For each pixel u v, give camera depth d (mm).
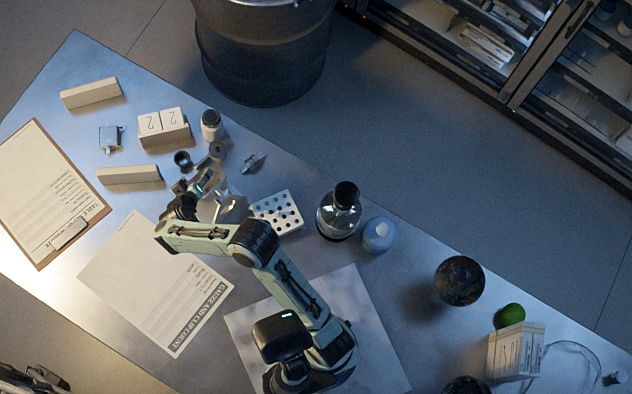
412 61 2847
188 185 1566
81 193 1731
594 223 2710
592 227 2705
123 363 2467
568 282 2641
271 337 939
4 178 1729
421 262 1740
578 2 1959
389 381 1644
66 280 1677
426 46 2670
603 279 2652
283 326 955
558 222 2702
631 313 2622
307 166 1789
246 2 2047
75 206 1722
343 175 2701
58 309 1657
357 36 2862
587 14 1992
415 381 1663
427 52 2691
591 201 2734
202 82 2769
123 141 1778
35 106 1790
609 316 2614
